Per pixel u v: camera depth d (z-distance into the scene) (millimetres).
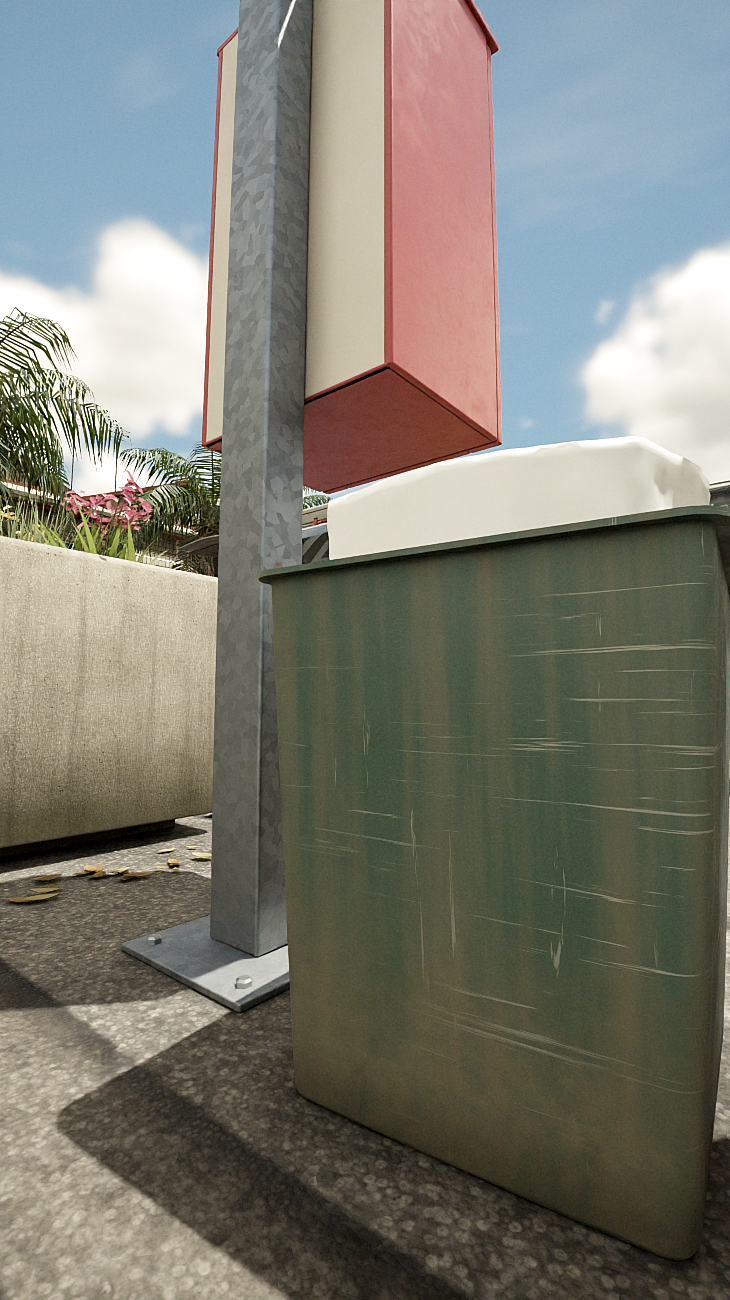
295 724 405
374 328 636
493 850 325
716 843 304
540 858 311
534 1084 308
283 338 671
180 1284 262
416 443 813
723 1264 270
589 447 331
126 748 1053
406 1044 350
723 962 423
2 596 898
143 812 1077
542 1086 306
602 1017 291
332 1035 380
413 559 358
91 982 557
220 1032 476
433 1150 338
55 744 957
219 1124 369
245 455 663
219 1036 470
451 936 337
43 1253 275
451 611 344
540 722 313
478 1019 326
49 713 950
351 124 681
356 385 661
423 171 687
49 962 597
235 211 712
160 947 621
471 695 335
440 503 362
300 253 700
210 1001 526
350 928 375
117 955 618
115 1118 372
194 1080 413
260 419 651
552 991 305
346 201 677
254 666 629
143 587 1081
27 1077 411
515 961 316
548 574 314
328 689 390
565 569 309
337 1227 294
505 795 323
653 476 331
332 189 694
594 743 298
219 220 840
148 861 982
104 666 1023
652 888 281
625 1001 286
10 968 581
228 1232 290
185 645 1149
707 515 271
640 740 286
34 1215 297
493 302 814
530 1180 307
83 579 995
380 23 663
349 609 383
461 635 340
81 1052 444
